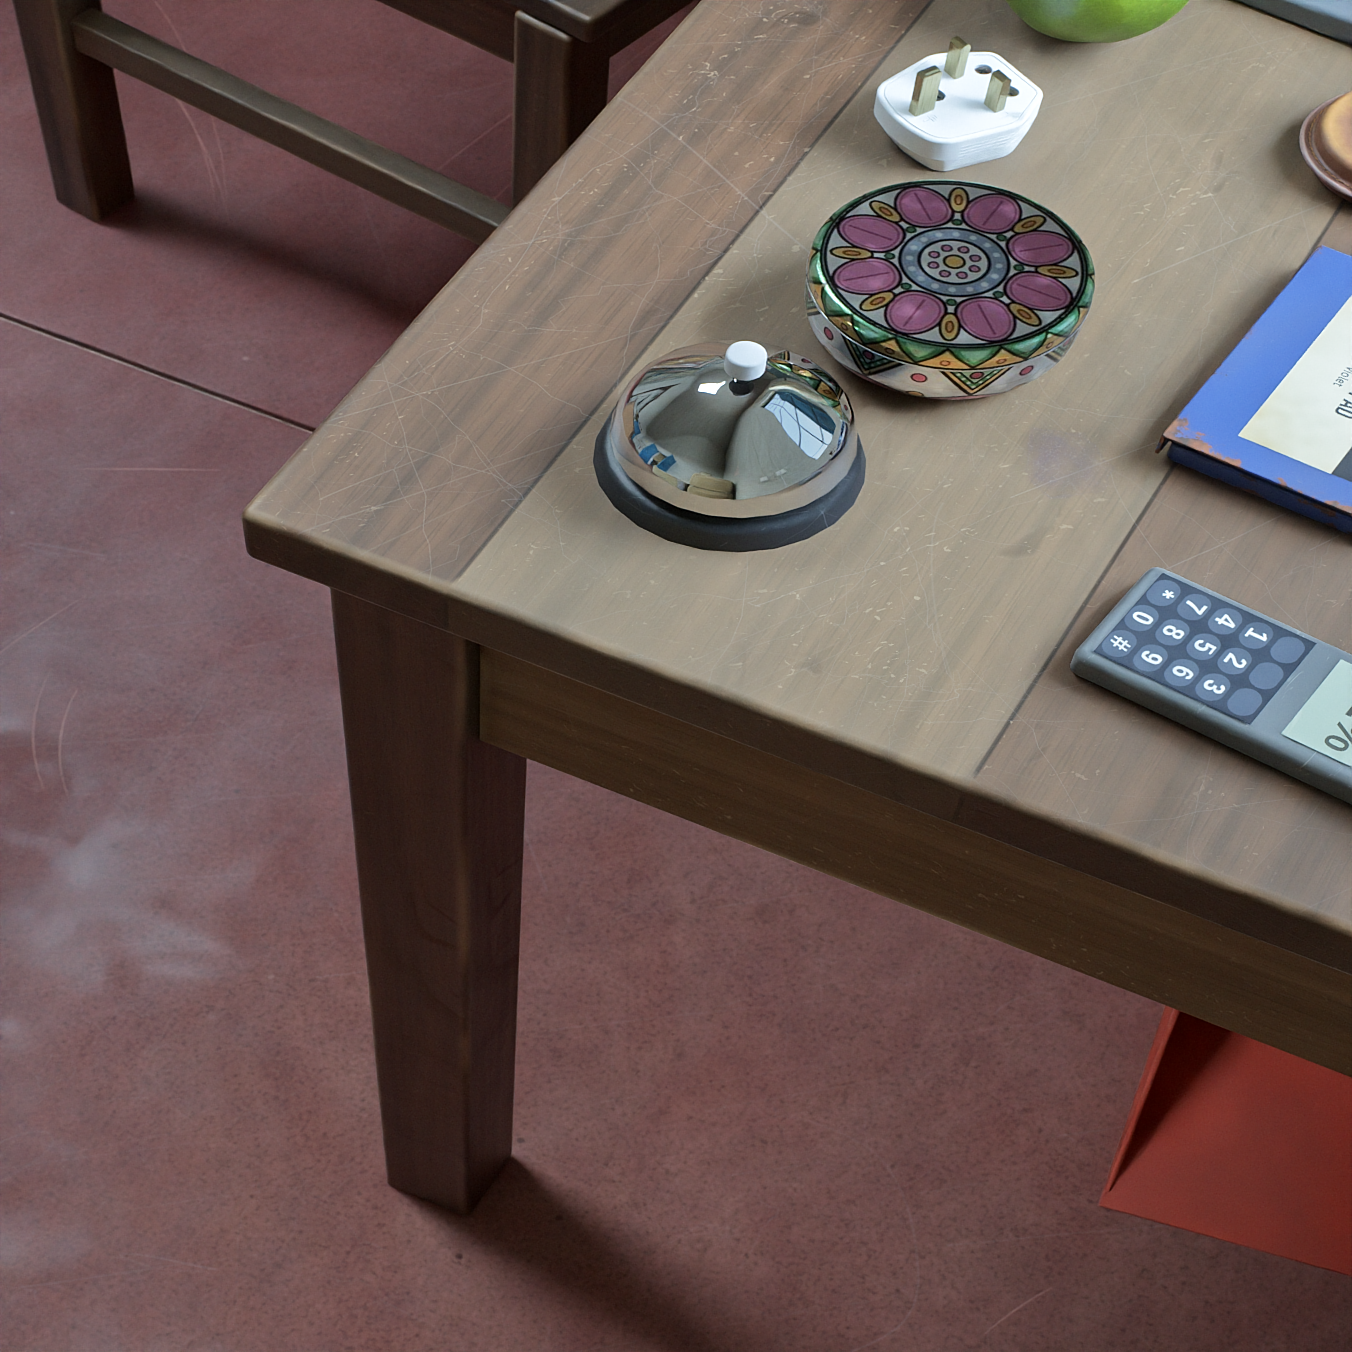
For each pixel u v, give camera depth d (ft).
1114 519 2.909
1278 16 3.371
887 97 3.159
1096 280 3.107
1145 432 2.981
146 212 6.365
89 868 5.356
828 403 2.829
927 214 2.975
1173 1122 5.147
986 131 3.136
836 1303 4.921
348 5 6.801
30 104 6.548
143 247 6.302
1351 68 3.330
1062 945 3.091
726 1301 4.913
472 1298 4.892
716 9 3.333
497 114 6.608
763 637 2.797
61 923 5.284
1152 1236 5.026
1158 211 3.174
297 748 5.540
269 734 5.556
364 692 3.216
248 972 5.243
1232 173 3.216
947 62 3.174
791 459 2.791
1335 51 3.346
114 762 5.499
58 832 5.400
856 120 3.235
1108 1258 4.997
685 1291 4.920
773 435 2.783
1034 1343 4.897
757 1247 4.975
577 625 2.794
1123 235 3.149
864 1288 4.940
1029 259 2.944
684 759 3.087
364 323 6.203
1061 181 3.194
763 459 2.783
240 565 5.796
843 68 3.285
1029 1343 4.896
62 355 6.104
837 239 2.948
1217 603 2.794
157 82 5.745
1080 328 2.968
